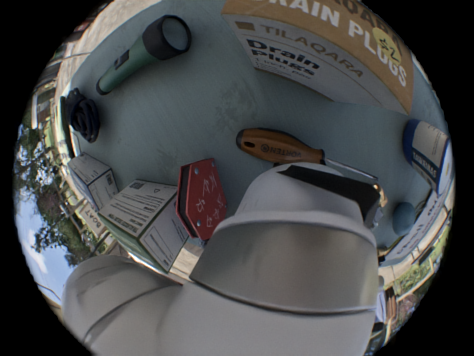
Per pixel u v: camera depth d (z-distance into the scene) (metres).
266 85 0.118
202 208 0.150
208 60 0.113
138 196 0.202
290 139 0.120
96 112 0.154
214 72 0.121
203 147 0.177
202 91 0.136
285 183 0.061
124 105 0.165
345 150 0.128
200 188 0.149
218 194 0.192
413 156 0.059
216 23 0.081
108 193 0.274
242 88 0.126
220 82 0.127
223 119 0.151
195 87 0.135
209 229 0.161
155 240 0.166
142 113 0.168
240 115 0.144
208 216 0.162
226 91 0.132
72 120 0.133
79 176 0.205
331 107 0.109
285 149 0.121
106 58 0.107
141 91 0.147
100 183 0.240
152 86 0.141
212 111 0.148
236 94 0.131
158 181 0.237
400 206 0.111
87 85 0.145
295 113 0.126
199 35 0.093
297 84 0.108
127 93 0.152
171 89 0.141
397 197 0.121
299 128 0.134
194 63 0.117
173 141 0.183
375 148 0.109
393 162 0.103
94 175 0.227
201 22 0.081
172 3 0.051
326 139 0.130
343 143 0.125
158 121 0.170
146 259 0.173
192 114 0.155
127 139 0.204
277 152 0.124
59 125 0.214
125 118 0.179
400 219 0.102
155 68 0.125
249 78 0.118
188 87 0.136
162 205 0.184
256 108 0.135
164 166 0.213
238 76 0.119
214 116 0.151
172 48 0.079
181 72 0.126
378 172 0.121
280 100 0.123
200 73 0.124
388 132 0.089
